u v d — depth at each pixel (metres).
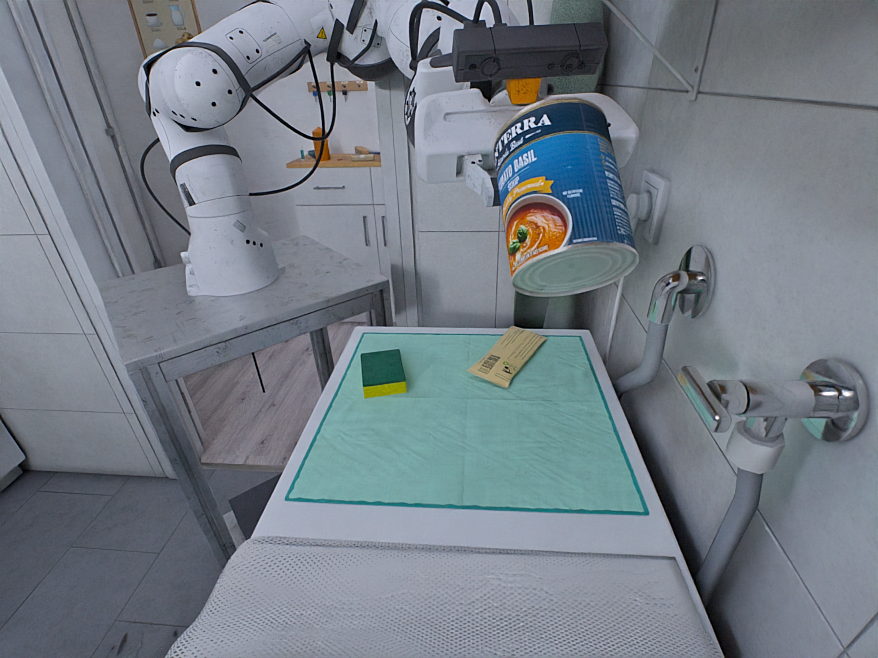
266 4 0.714
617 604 0.355
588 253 0.292
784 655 0.335
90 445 1.550
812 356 0.315
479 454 0.506
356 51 0.781
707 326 0.464
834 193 0.297
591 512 0.436
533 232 0.293
